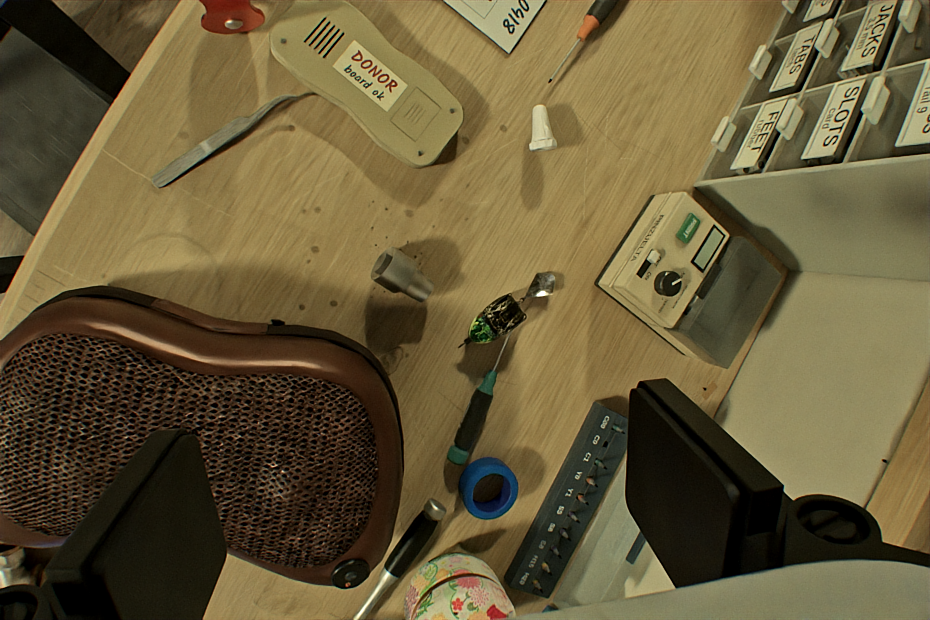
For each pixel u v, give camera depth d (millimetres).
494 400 460
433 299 434
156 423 300
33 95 837
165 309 346
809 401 456
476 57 422
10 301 340
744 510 72
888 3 372
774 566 67
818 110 430
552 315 468
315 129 392
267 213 388
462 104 423
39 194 860
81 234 351
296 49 365
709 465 79
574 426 487
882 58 437
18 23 372
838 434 417
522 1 425
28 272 342
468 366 449
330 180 399
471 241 438
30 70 830
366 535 358
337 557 352
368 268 415
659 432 95
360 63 379
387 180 412
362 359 374
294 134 388
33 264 343
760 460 469
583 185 463
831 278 500
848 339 452
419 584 422
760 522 72
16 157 840
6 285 683
